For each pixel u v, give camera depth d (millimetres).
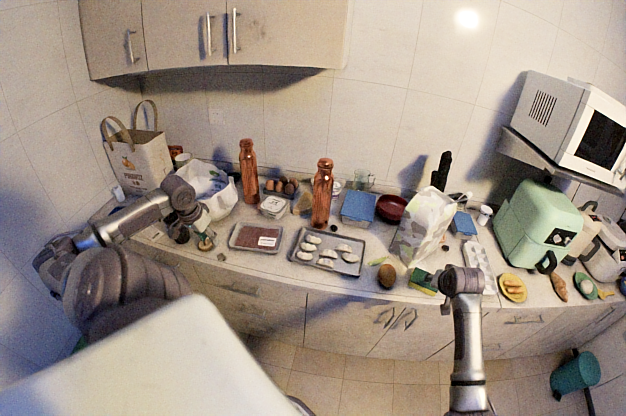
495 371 1077
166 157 984
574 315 697
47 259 249
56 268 224
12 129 418
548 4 489
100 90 784
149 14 529
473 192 1070
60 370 62
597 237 720
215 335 101
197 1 505
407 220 744
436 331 856
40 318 543
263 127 1074
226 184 1014
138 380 73
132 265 161
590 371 664
